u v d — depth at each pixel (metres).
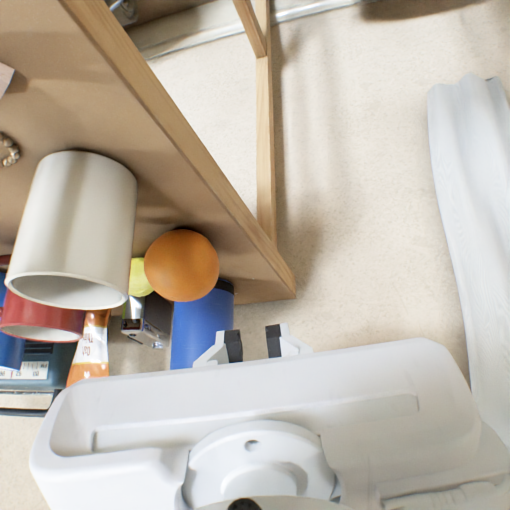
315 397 0.182
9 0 0.176
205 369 0.210
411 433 0.155
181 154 0.291
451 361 0.192
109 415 0.185
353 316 0.597
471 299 0.504
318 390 0.186
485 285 0.493
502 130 0.580
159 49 0.959
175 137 0.284
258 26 0.722
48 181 0.267
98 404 0.192
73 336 0.423
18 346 0.477
